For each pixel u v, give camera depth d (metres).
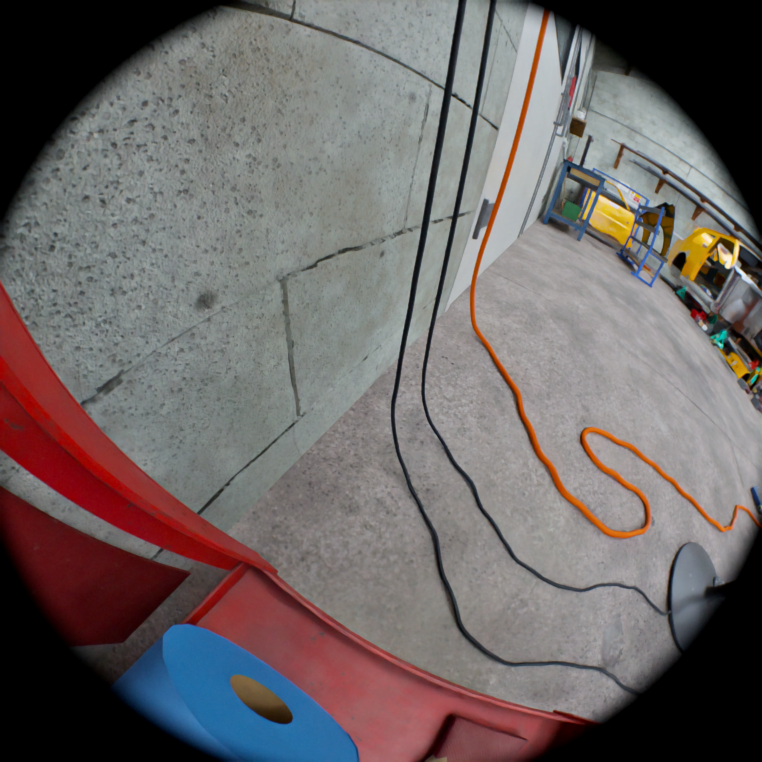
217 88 0.088
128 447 0.168
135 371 0.153
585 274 1.604
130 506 0.086
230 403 0.262
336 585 0.345
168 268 0.142
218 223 0.156
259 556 0.234
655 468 0.538
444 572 0.374
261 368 0.279
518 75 0.353
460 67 0.223
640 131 2.698
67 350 0.099
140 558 0.204
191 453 0.240
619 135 3.103
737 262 2.561
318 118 0.160
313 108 0.149
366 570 0.366
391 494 0.457
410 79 0.191
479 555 0.395
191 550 0.141
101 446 0.057
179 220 0.130
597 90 2.668
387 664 0.189
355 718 0.141
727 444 0.660
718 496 0.468
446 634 0.304
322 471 0.468
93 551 0.141
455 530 0.423
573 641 0.275
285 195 0.188
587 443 0.564
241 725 0.065
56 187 0.053
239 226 0.172
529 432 0.576
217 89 0.088
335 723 0.120
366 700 0.158
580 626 0.293
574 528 0.431
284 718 0.102
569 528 0.431
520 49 0.278
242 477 0.343
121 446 0.161
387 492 0.458
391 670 0.184
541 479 0.504
